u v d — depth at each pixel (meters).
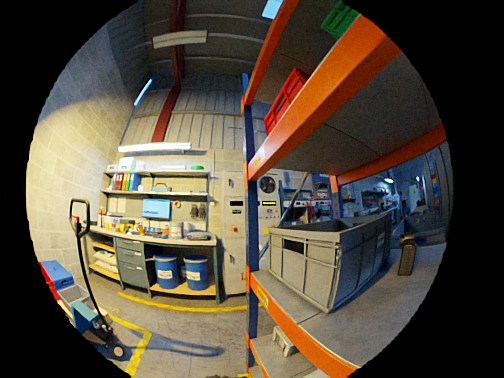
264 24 1.385
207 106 2.885
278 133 0.263
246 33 1.742
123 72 1.300
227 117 2.894
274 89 0.532
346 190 3.107
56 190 0.447
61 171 0.539
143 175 2.104
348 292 0.153
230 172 1.789
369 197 3.219
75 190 0.892
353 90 0.090
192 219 2.134
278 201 1.845
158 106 2.579
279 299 0.235
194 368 0.239
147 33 0.974
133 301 0.873
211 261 2.063
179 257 1.961
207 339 0.630
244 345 0.576
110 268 1.106
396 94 0.067
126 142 2.231
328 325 0.103
